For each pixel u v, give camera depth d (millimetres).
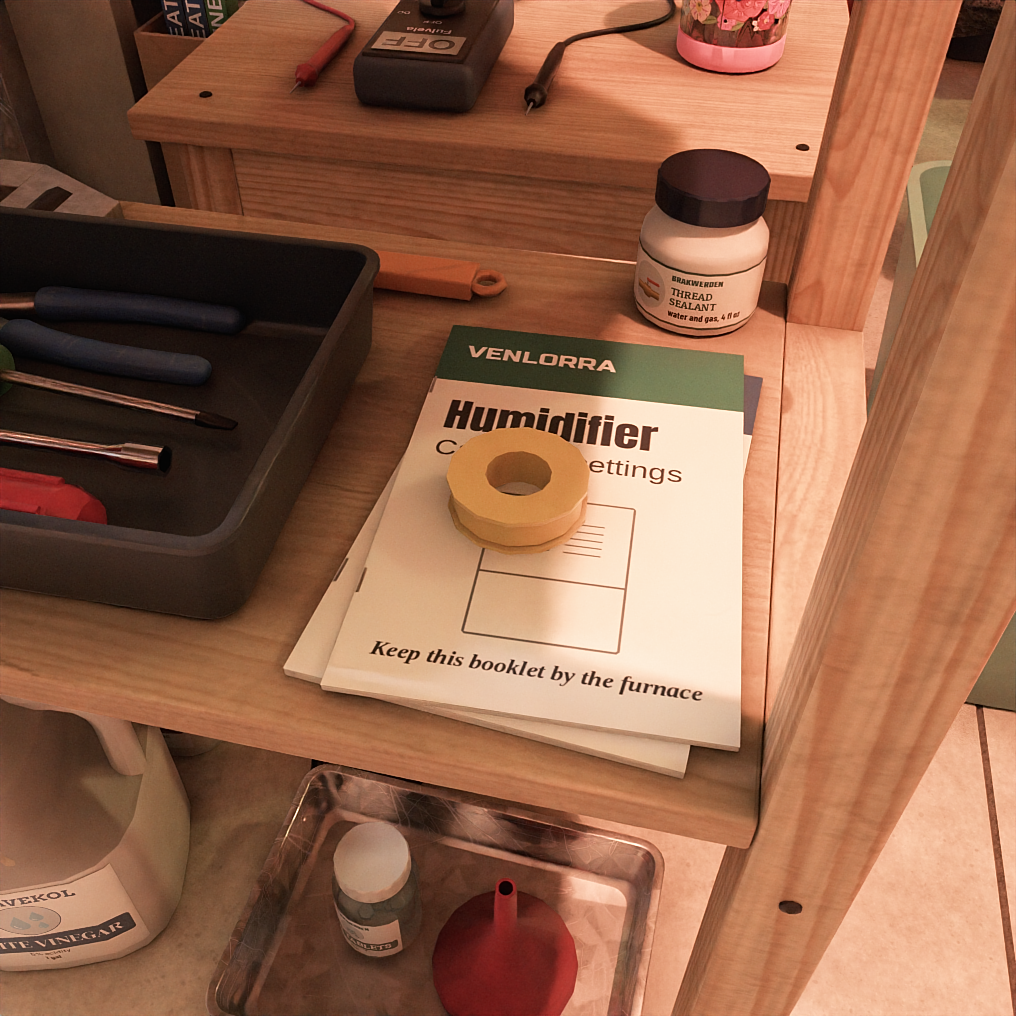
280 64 665
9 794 563
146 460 400
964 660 243
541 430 437
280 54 677
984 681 820
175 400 456
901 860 750
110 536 331
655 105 623
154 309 486
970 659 243
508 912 620
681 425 440
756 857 328
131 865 637
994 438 199
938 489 210
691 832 326
